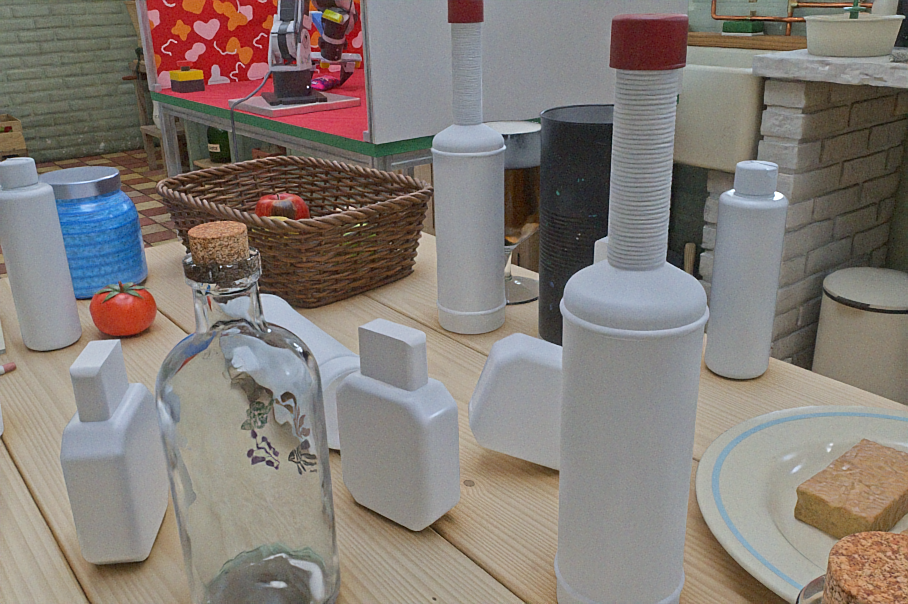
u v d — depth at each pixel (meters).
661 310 0.344
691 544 0.475
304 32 1.859
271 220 0.782
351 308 0.829
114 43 5.587
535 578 0.452
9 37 5.200
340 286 0.835
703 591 0.439
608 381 0.357
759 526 0.458
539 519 0.501
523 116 1.667
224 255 0.361
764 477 0.506
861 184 2.157
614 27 0.328
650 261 0.354
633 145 0.337
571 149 0.646
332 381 0.551
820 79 1.787
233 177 1.021
